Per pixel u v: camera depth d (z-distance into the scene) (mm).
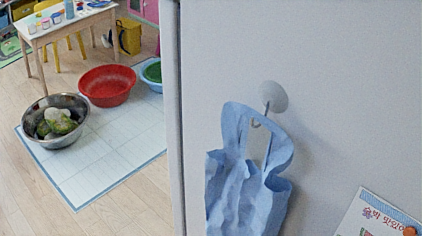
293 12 401
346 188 468
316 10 377
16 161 1808
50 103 2068
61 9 2227
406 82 335
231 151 576
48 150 1895
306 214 557
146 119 2147
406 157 374
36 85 2405
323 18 376
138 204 1659
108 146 1951
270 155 509
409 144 364
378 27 331
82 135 2010
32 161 1822
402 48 321
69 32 2182
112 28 2453
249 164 579
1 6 2982
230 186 619
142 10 3132
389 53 336
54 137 1889
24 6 3250
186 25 551
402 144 372
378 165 411
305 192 535
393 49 330
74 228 1515
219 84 562
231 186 617
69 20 2136
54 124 1892
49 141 1747
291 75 450
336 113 426
